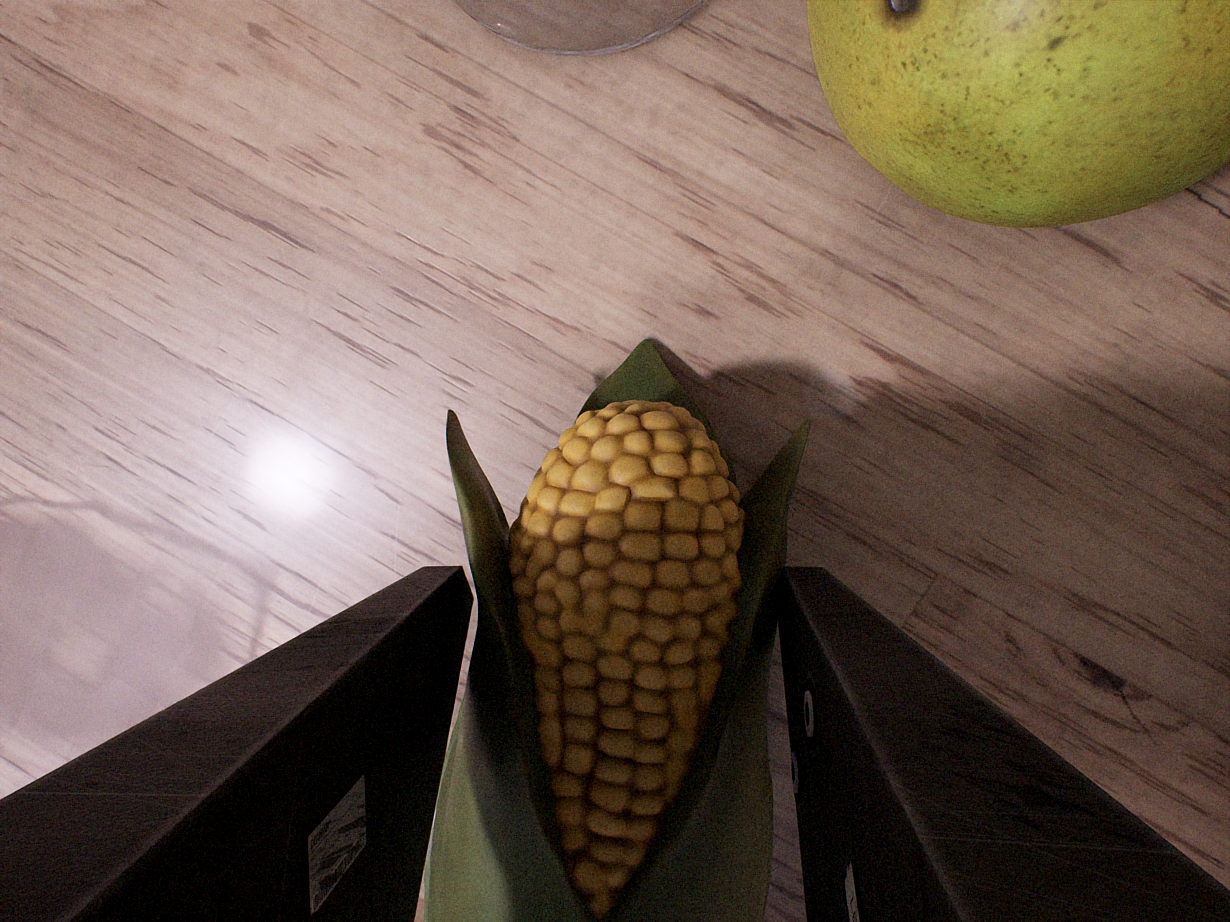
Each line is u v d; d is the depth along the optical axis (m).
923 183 0.117
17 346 0.184
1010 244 0.150
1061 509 0.156
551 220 0.162
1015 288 0.151
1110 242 0.148
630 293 0.162
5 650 0.195
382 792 0.097
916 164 0.113
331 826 0.082
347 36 0.163
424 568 0.132
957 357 0.154
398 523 0.176
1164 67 0.089
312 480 0.178
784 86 0.152
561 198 0.161
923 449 0.158
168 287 0.176
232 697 0.080
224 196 0.172
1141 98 0.092
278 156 0.169
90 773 0.065
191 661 0.188
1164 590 0.155
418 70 0.162
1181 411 0.150
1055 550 0.157
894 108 0.107
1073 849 0.053
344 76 0.164
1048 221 0.115
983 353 0.154
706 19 0.153
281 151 0.168
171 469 0.182
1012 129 0.099
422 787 0.111
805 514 0.163
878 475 0.160
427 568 0.132
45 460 0.187
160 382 0.180
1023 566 0.158
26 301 0.182
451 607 0.126
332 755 0.083
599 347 0.164
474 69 0.160
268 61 0.166
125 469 0.184
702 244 0.158
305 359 0.174
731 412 0.162
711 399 0.162
